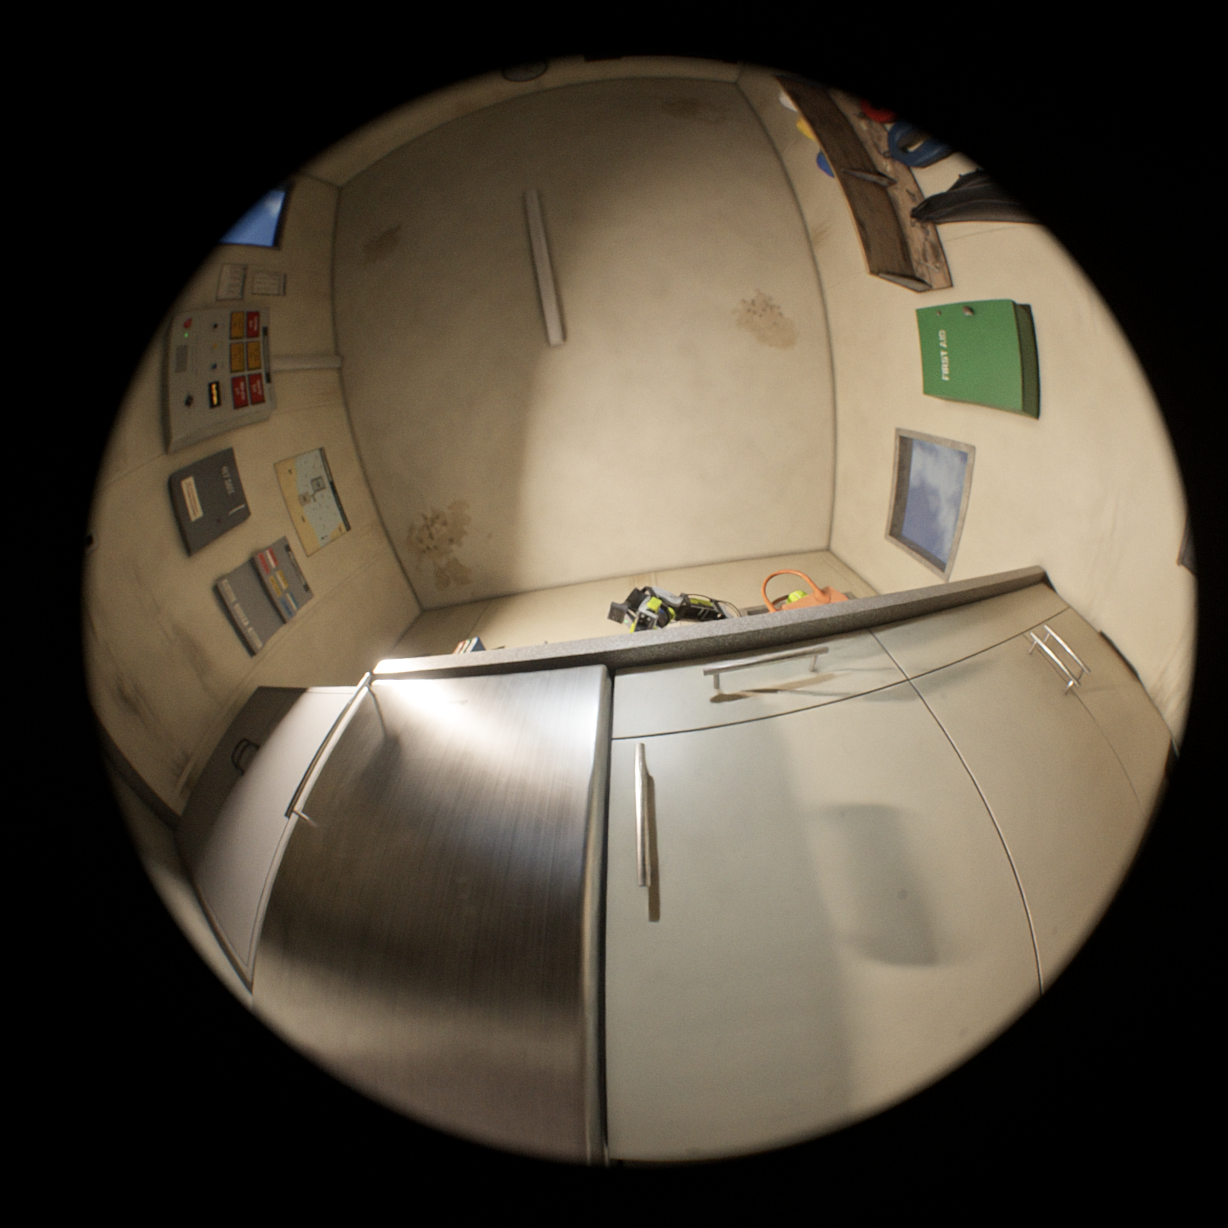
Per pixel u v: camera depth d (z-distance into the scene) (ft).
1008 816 0.477
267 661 2.666
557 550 6.524
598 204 2.435
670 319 4.015
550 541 6.405
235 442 1.640
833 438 5.127
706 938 0.612
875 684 1.292
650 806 1.064
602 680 1.516
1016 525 1.700
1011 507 1.717
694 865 0.842
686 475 5.702
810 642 1.645
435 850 0.810
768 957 0.508
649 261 3.307
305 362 2.514
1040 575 1.400
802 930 0.554
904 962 0.297
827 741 1.128
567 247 3.041
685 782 1.128
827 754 1.079
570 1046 0.252
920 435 2.885
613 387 4.751
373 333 3.346
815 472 5.566
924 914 0.405
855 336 3.258
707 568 6.597
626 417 5.074
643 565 6.767
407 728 1.354
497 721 1.360
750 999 0.394
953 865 0.487
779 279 3.338
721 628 1.688
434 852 0.802
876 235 1.155
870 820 0.791
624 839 0.961
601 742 1.239
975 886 0.363
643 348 4.343
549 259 3.169
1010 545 1.848
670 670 1.672
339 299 2.467
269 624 2.788
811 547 6.527
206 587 1.515
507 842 0.862
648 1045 0.294
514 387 4.622
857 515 5.129
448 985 0.368
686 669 1.658
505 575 6.813
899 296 1.888
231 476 1.657
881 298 2.219
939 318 1.344
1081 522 0.773
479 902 0.660
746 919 0.641
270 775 1.158
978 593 1.518
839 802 0.896
